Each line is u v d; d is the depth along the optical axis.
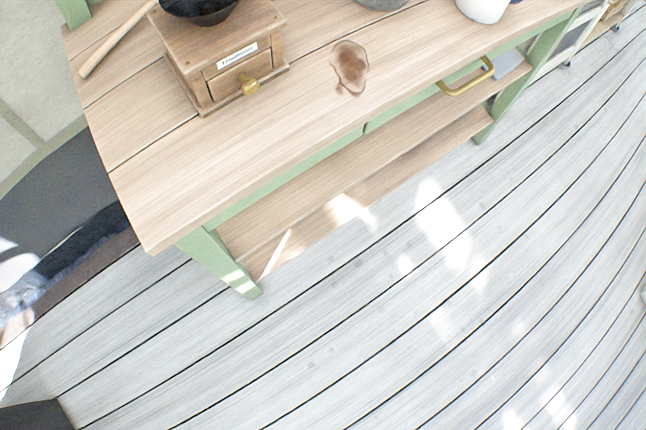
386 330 1.267
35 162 0.814
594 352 1.252
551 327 1.284
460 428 1.169
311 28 0.536
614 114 1.605
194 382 1.183
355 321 1.272
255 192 0.561
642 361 1.232
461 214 1.398
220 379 1.192
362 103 0.501
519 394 1.206
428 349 1.252
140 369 1.181
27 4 0.474
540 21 0.589
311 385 1.203
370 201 1.197
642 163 1.533
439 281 1.323
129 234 1.319
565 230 1.401
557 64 1.509
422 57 0.530
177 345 1.217
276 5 0.548
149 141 0.473
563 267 1.355
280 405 1.178
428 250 1.354
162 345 1.213
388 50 0.530
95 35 0.527
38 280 1.186
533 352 1.255
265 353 1.227
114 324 1.220
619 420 1.151
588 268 1.357
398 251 1.348
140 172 0.460
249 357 1.220
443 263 1.342
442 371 1.231
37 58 0.585
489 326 1.281
